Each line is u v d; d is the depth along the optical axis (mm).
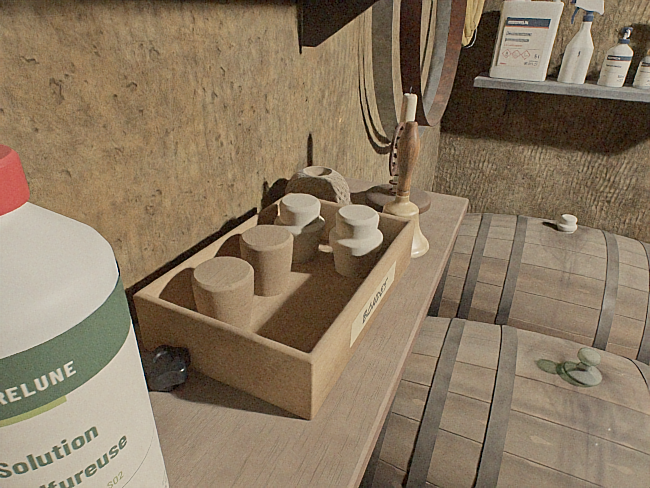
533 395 835
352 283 479
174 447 306
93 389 177
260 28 512
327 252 538
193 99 434
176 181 437
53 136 310
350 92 813
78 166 333
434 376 903
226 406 339
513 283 1368
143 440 218
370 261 484
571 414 801
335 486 285
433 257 550
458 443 814
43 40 289
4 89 274
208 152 475
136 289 419
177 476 288
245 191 561
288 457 302
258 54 520
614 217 1756
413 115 623
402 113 624
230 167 519
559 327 1308
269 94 561
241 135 525
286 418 330
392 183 669
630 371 897
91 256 175
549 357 914
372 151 1013
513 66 1533
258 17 504
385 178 1175
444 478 801
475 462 792
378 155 1065
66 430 173
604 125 1637
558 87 1473
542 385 849
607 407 805
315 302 447
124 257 396
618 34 1508
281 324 415
